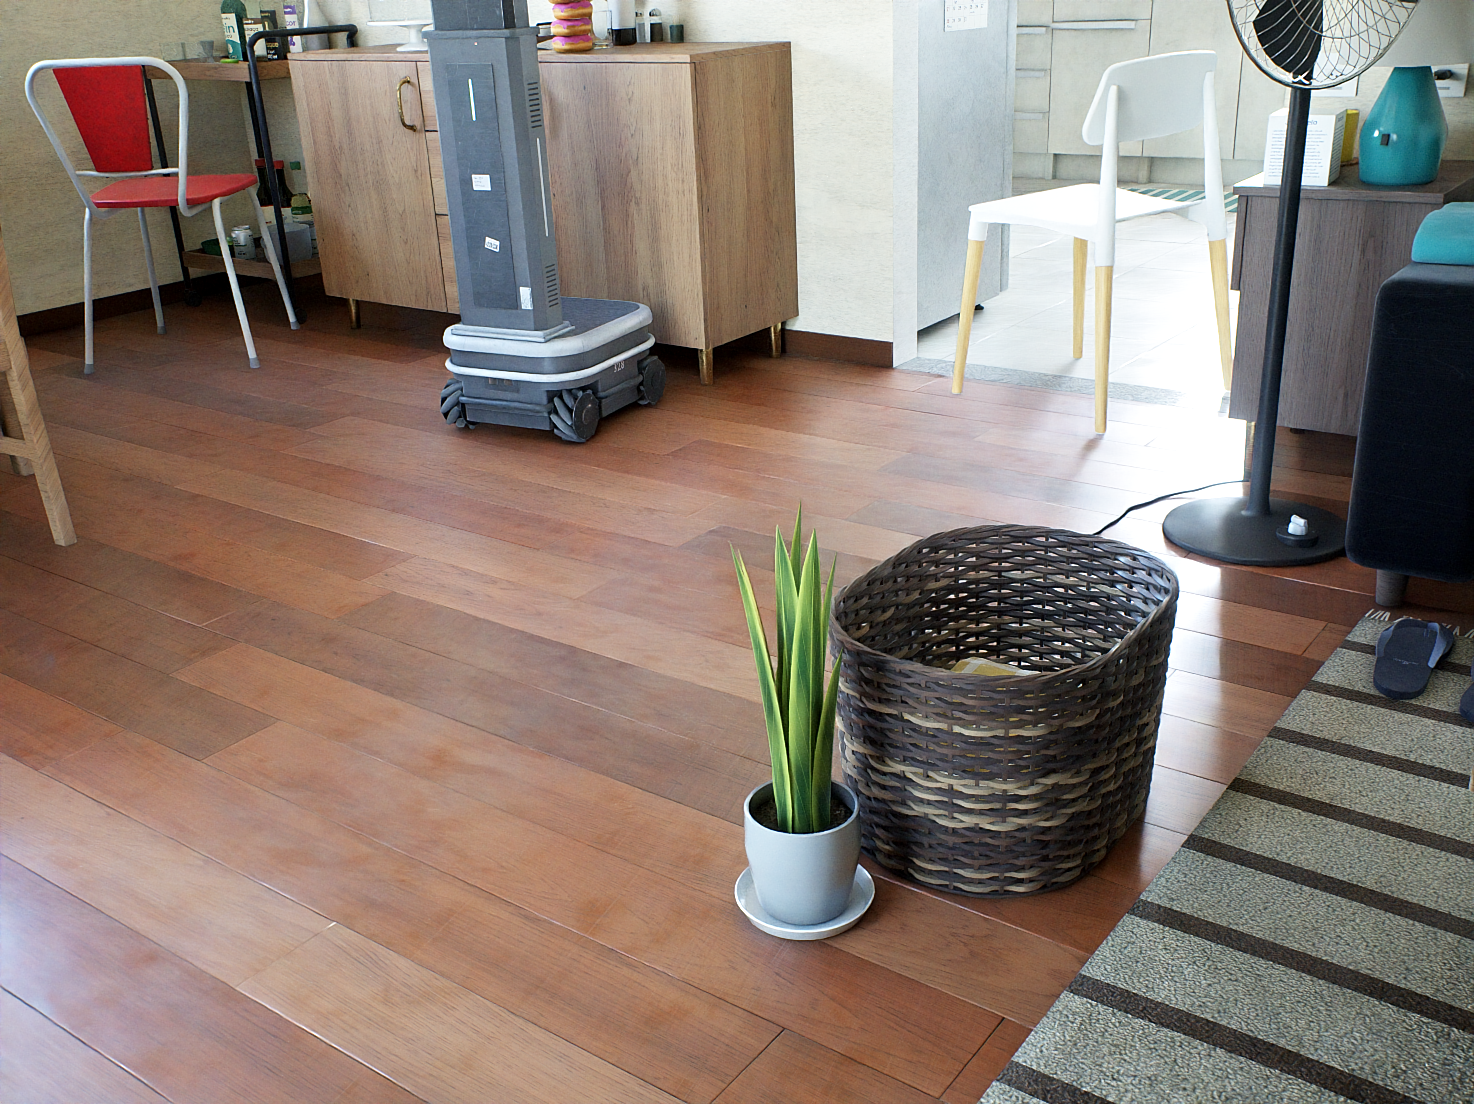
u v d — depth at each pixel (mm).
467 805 1951
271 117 5083
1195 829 1811
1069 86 6558
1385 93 2667
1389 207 2647
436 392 3871
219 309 4966
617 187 3707
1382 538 2304
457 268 3345
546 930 1691
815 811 1640
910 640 1962
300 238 4700
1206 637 2314
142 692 2310
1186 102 3274
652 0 3964
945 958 1611
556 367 3323
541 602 2561
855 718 1713
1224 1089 1407
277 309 4926
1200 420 3341
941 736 1628
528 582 2648
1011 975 1580
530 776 2014
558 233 3881
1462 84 2879
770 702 1585
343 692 2276
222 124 5111
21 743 2175
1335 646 2264
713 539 2801
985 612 2024
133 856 1879
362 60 4111
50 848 1906
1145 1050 1460
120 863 1865
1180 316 4253
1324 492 2880
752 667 2289
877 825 1758
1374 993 1523
